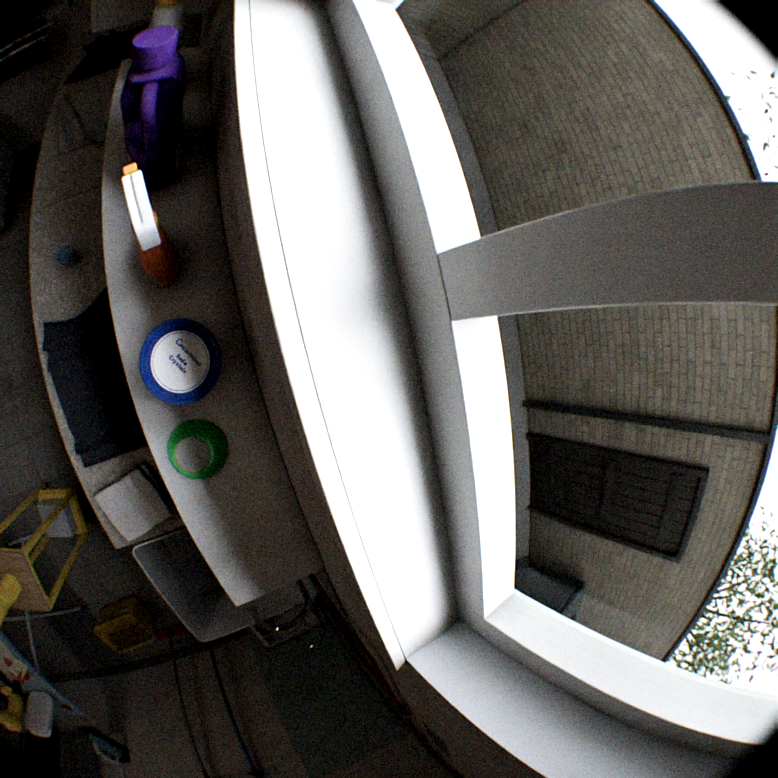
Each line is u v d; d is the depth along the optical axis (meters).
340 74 0.207
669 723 0.080
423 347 0.273
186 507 0.455
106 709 0.762
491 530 0.293
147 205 0.216
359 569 0.275
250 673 1.395
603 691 0.162
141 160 0.271
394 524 0.292
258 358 0.444
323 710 1.132
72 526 1.050
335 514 0.257
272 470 0.536
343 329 0.245
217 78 0.305
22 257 0.862
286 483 0.552
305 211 0.217
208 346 0.353
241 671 1.405
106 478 0.706
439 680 0.286
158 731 0.773
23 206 0.765
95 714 0.666
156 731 0.767
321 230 0.226
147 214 0.219
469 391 0.252
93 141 0.495
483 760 0.250
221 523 0.490
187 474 0.452
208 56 0.325
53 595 0.607
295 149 0.203
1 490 0.864
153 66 0.146
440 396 0.274
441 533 0.329
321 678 1.363
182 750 0.694
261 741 0.893
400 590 0.307
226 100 0.272
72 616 1.075
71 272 0.584
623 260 0.113
